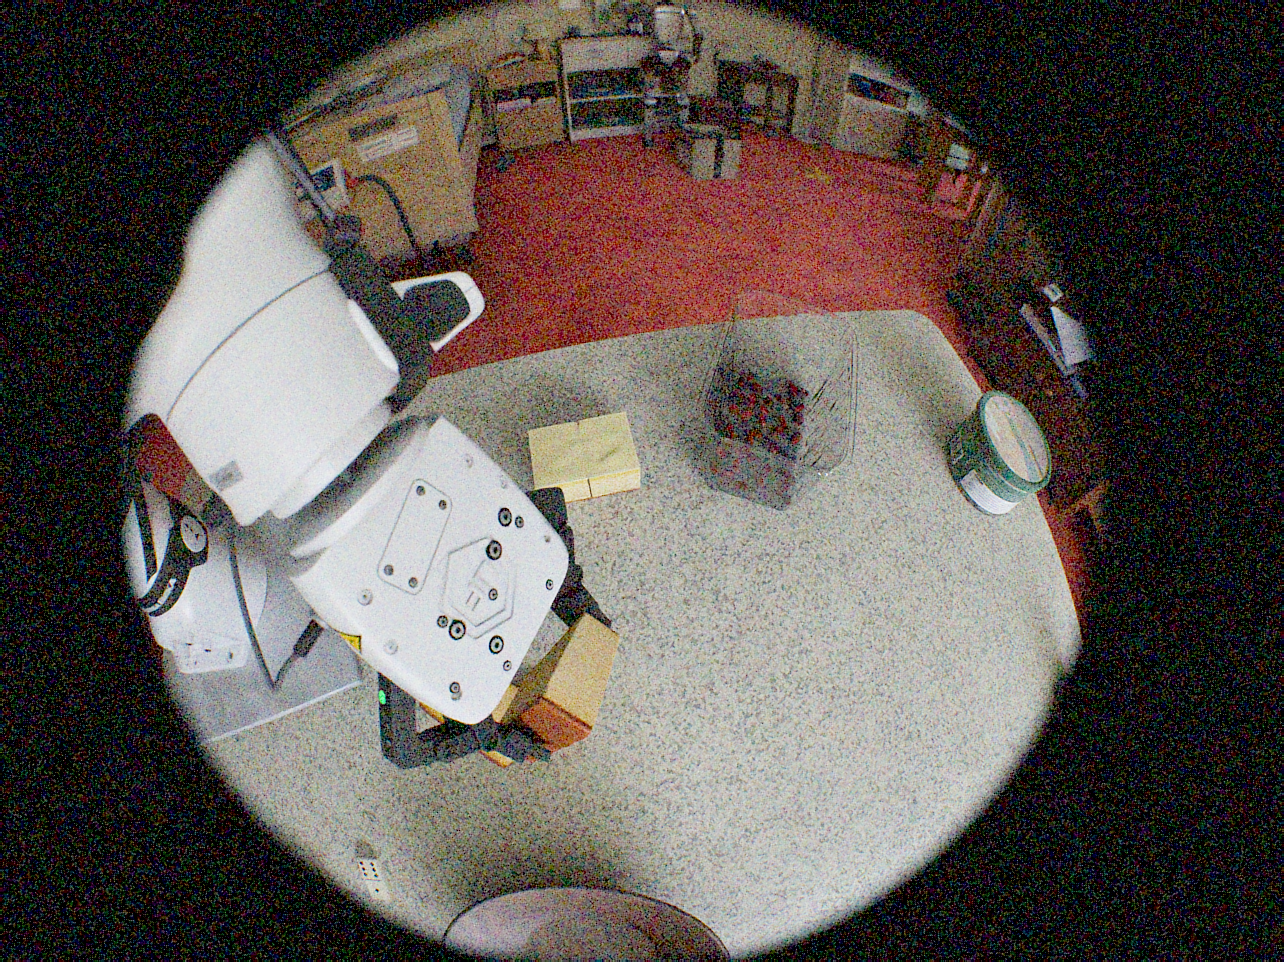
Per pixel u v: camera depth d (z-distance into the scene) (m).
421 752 0.151
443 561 0.152
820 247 1.798
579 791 0.290
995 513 0.366
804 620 0.346
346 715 0.314
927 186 2.121
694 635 0.347
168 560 0.232
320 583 0.117
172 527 0.244
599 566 0.379
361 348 0.116
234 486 0.096
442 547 0.153
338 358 0.108
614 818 0.278
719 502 0.401
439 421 0.161
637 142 2.483
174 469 1.379
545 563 0.198
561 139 2.432
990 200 1.251
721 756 0.298
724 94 2.551
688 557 0.379
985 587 0.339
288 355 0.094
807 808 0.268
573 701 0.196
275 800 0.260
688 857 0.257
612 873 0.252
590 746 0.308
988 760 0.253
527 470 0.425
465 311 0.162
